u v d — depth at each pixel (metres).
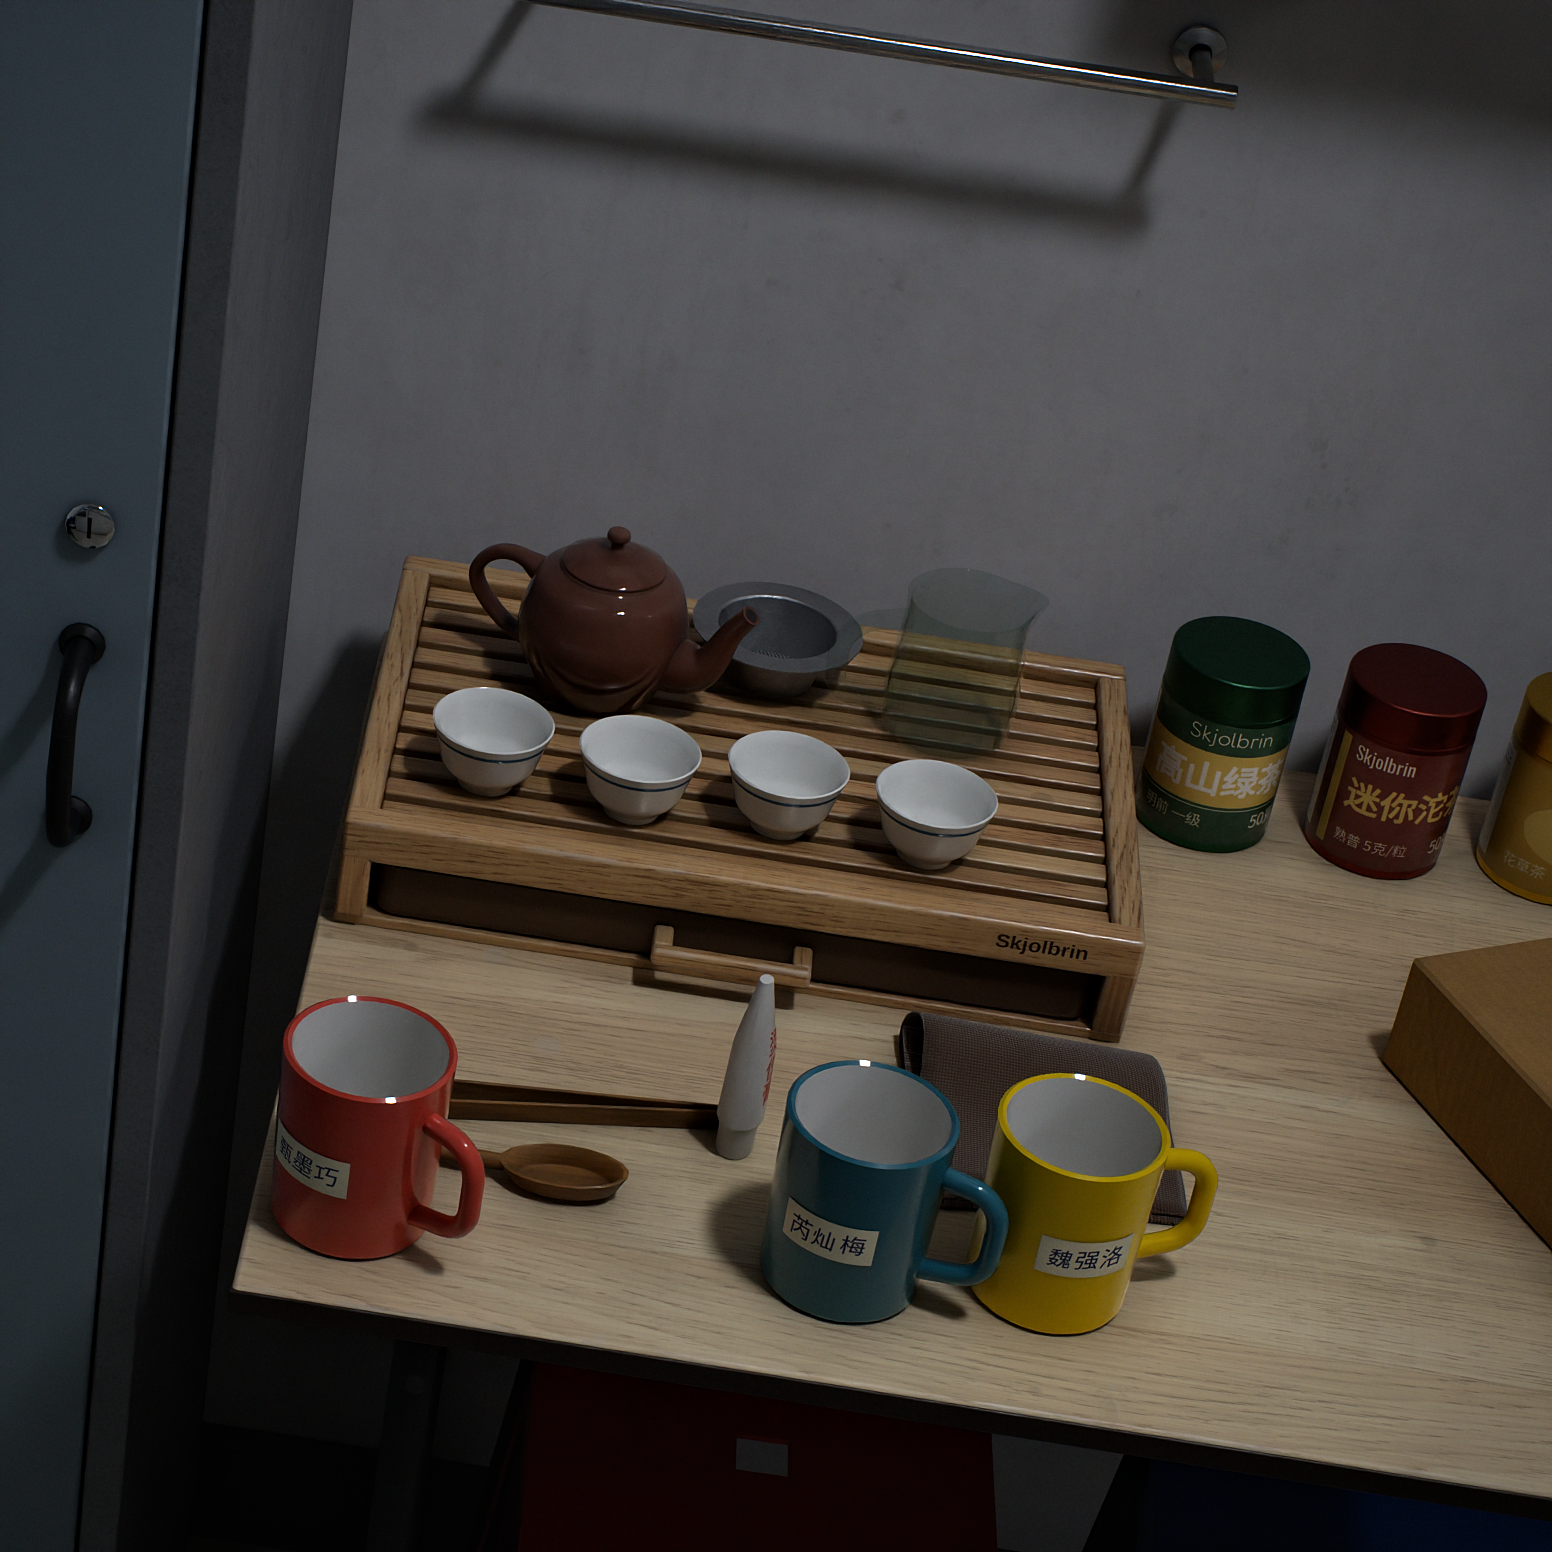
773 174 2.063
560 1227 1.808
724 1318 1.769
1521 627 2.165
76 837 1.792
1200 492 2.139
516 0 2.024
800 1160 1.740
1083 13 1.997
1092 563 2.170
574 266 2.103
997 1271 1.779
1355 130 2.017
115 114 1.594
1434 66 1.994
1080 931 1.941
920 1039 1.943
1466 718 2.079
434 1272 1.771
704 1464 2.090
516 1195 1.823
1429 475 2.120
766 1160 1.867
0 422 1.678
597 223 2.088
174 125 1.594
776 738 2.005
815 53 2.024
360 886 1.967
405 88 2.057
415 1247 1.784
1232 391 2.104
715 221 2.081
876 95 2.033
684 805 2.005
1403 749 2.085
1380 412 2.102
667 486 2.171
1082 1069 1.920
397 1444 1.836
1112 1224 1.748
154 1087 1.867
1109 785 2.056
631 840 1.973
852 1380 1.745
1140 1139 1.786
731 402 2.138
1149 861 2.119
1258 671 2.087
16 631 1.735
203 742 1.823
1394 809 2.105
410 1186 1.755
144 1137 1.885
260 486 1.919
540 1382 2.128
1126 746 2.089
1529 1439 1.765
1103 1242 1.753
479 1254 1.785
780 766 2.010
